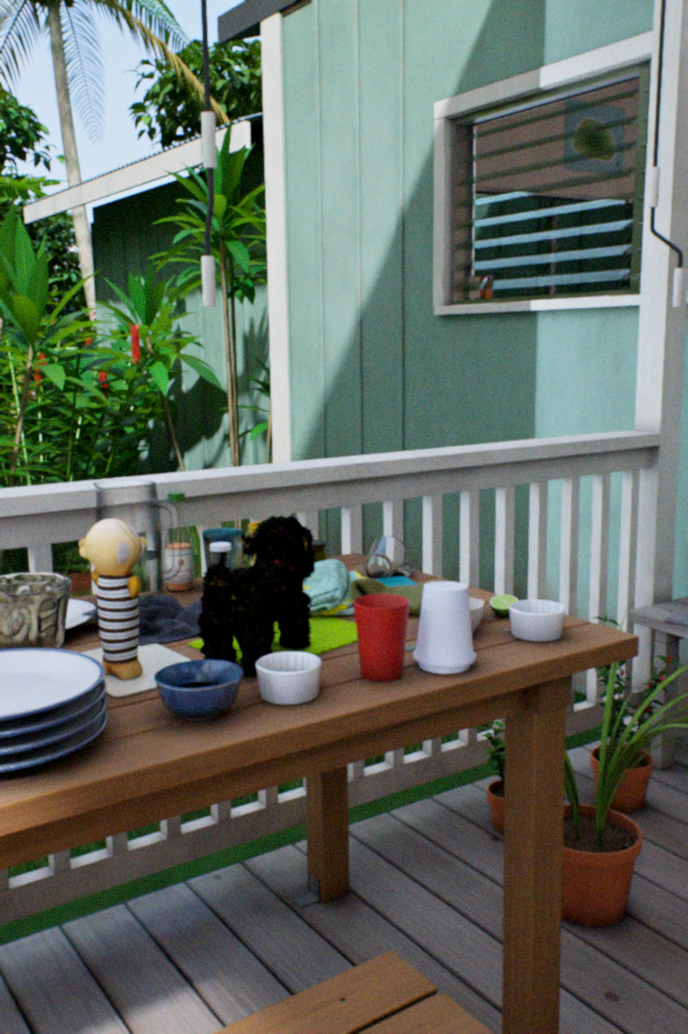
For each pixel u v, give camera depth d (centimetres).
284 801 232.3
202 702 123.1
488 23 353.0
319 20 437.9
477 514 254.2
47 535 191.9
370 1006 118.2
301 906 217.4
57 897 203.7
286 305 484.6
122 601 138.7
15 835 112.9
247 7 482.9
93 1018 183.8
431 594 142.5
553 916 164.6
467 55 363.4
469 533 253.6
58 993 190.9
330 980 123.0
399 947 203.0
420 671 143.7
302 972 195.6
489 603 179.9
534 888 161.1
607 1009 184.3
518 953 165.6
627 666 296.2
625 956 199.6
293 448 496.4
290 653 138.2
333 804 216.2
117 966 198.7
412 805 264.0
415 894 222.1
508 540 261.6
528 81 338.6
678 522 308.1
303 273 471.0
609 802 207.9
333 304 452.8
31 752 115.6
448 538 402.2
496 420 371.1
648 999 187.0
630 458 283.8
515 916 165.1
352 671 144.1
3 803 104.7
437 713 146.7
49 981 194.5
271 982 192.7
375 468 228.7
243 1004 186.6
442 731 147.8
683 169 275.2
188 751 117.0
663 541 293.1
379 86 407.8
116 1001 188.4
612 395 324.1
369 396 437.2
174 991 190.8
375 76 409.3
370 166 418.6
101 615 140.2
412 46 388.2
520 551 368.0
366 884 226.4
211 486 205.6
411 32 387.8
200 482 204.1
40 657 128.4
